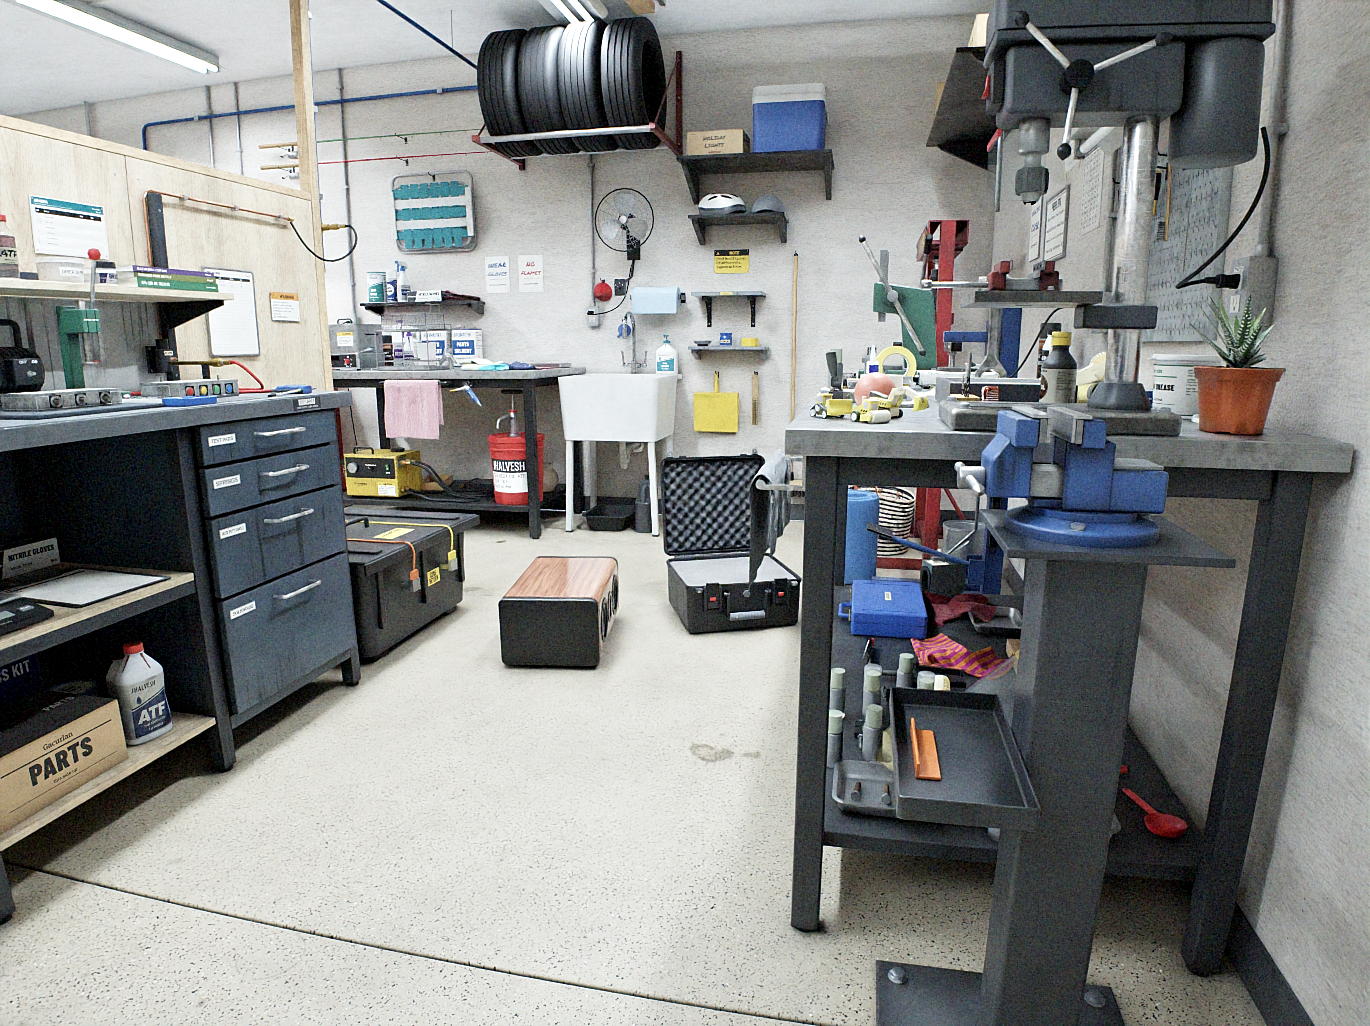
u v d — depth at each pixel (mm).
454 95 4607
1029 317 3202
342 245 4949
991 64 1103
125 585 1659
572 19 3863
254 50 4353
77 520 1866
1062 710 905
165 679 1907
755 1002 1223
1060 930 961
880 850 1365
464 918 1409
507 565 3742
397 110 4696
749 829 1685
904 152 4174
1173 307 1642
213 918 1386
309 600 2136
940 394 1641
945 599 2594
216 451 1791
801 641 1265
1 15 3650
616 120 3876
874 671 1787
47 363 1962
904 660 1866
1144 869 1274
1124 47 1036
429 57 4577
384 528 2862
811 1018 1191
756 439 4658
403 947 1333
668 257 4547
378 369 4260
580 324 4735
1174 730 1592
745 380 4601
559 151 4158
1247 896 1244
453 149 4675
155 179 2277
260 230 2719
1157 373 1381
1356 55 1020
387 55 4522
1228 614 1383
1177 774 1562
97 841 1596
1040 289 1165
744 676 2481
